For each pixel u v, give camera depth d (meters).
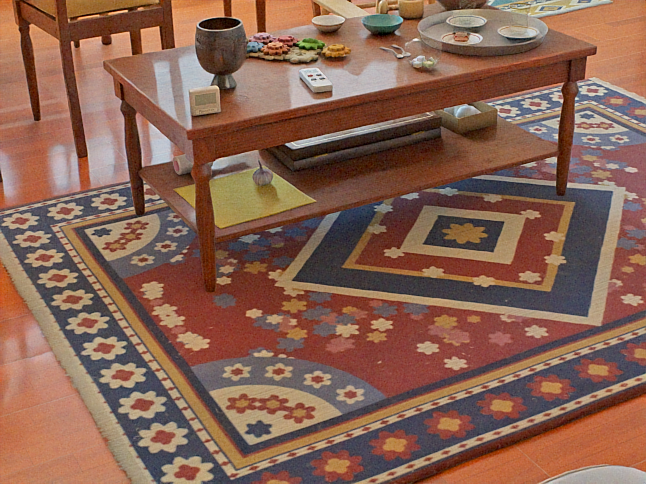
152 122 2.762
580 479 1.233
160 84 2.752
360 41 3.042
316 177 2.984
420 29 3.072
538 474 2.088
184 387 2.355
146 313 2.632
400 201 3.164
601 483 1.222
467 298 2.667
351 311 2.623
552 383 2.340
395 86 2.705
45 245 2.956
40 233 3.022
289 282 2.754
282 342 2.507
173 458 2.136
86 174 3.395
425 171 3.006
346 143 3.065
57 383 2.389
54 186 3.320
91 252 2.918
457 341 2.496
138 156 3.031
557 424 2.210
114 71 2.863
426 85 2.741
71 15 3.388
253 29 4.755
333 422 2.235
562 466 2.108
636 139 3.546
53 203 3.184
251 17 4.923
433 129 3.198
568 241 2.923
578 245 2.901
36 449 2.185
